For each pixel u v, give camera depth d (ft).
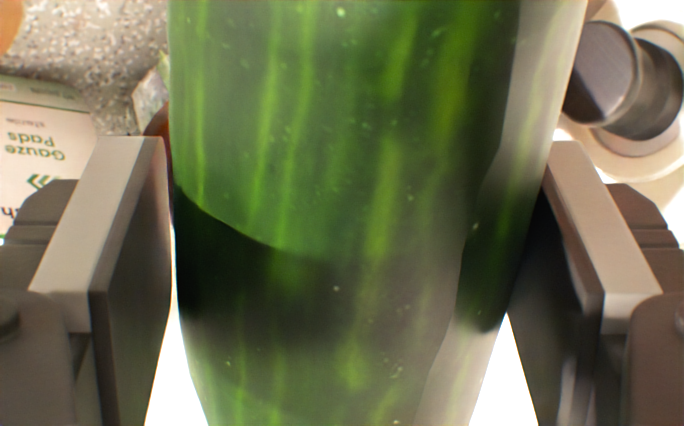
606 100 1.239
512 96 0.283
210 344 0.384
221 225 0.338
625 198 0.384
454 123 0.281
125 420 0.321
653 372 0.258
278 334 0.349
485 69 0.272
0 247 0.341
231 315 0.361
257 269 0.336
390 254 0.310
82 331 0.298
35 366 0.254
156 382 2.202
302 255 0.319
